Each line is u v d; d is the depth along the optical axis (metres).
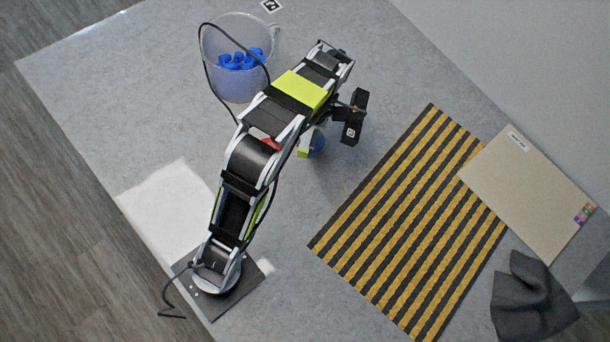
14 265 1.589
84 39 1.002
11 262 1.591
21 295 1.555
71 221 1.678
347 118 0.801
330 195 0.946
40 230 1.649
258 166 0.519
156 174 0.905
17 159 1.738
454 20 1.054
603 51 0.819
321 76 0.644
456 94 1.104
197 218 0.883
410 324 0.862
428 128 1.047
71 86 0.952
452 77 1.123
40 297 1.562
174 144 0.937
